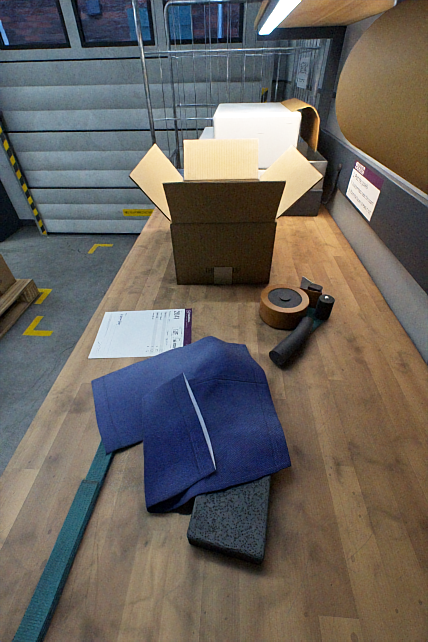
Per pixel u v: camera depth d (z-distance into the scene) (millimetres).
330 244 924
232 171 898
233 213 620
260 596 313
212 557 339
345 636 290
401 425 458
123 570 332
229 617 302
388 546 344
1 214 2986
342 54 1052
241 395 450
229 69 2177
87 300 2208
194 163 899
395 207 625
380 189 690
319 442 440
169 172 815
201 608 307
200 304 703
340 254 874
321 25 958
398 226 612
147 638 292
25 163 2676
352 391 507
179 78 2231
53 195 2815
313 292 651
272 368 550
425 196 578
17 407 1514
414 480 397
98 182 2749
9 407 1515
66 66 2225
